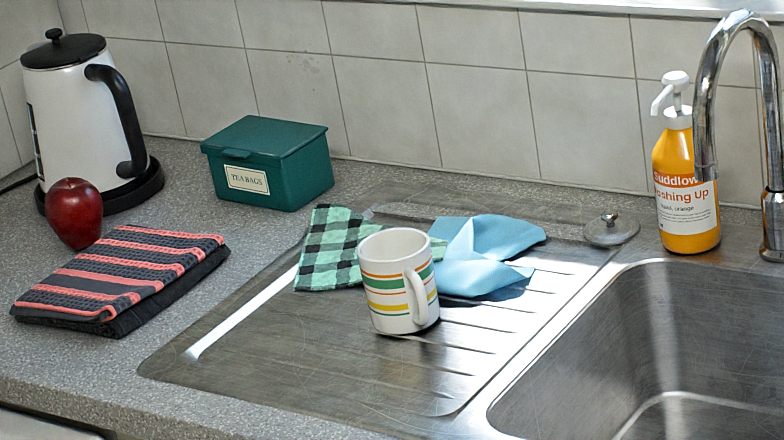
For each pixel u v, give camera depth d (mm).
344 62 2204
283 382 1766
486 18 2039
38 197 2284
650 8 1885
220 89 2360
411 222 2071
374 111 2213
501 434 1595
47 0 2455
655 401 1915
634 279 1868
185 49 2364
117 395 1792
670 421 1874
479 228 1972
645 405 1910
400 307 1791
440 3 2053
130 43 2424
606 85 1983
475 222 1963
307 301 1925
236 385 1764
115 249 2068
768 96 1742
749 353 1847
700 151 1615
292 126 2189
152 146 2443
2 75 2400
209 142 2187
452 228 2025
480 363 1734
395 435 1627
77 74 2179
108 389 1807
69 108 2189
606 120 2006
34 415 1938
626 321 1871
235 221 2152
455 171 2172
